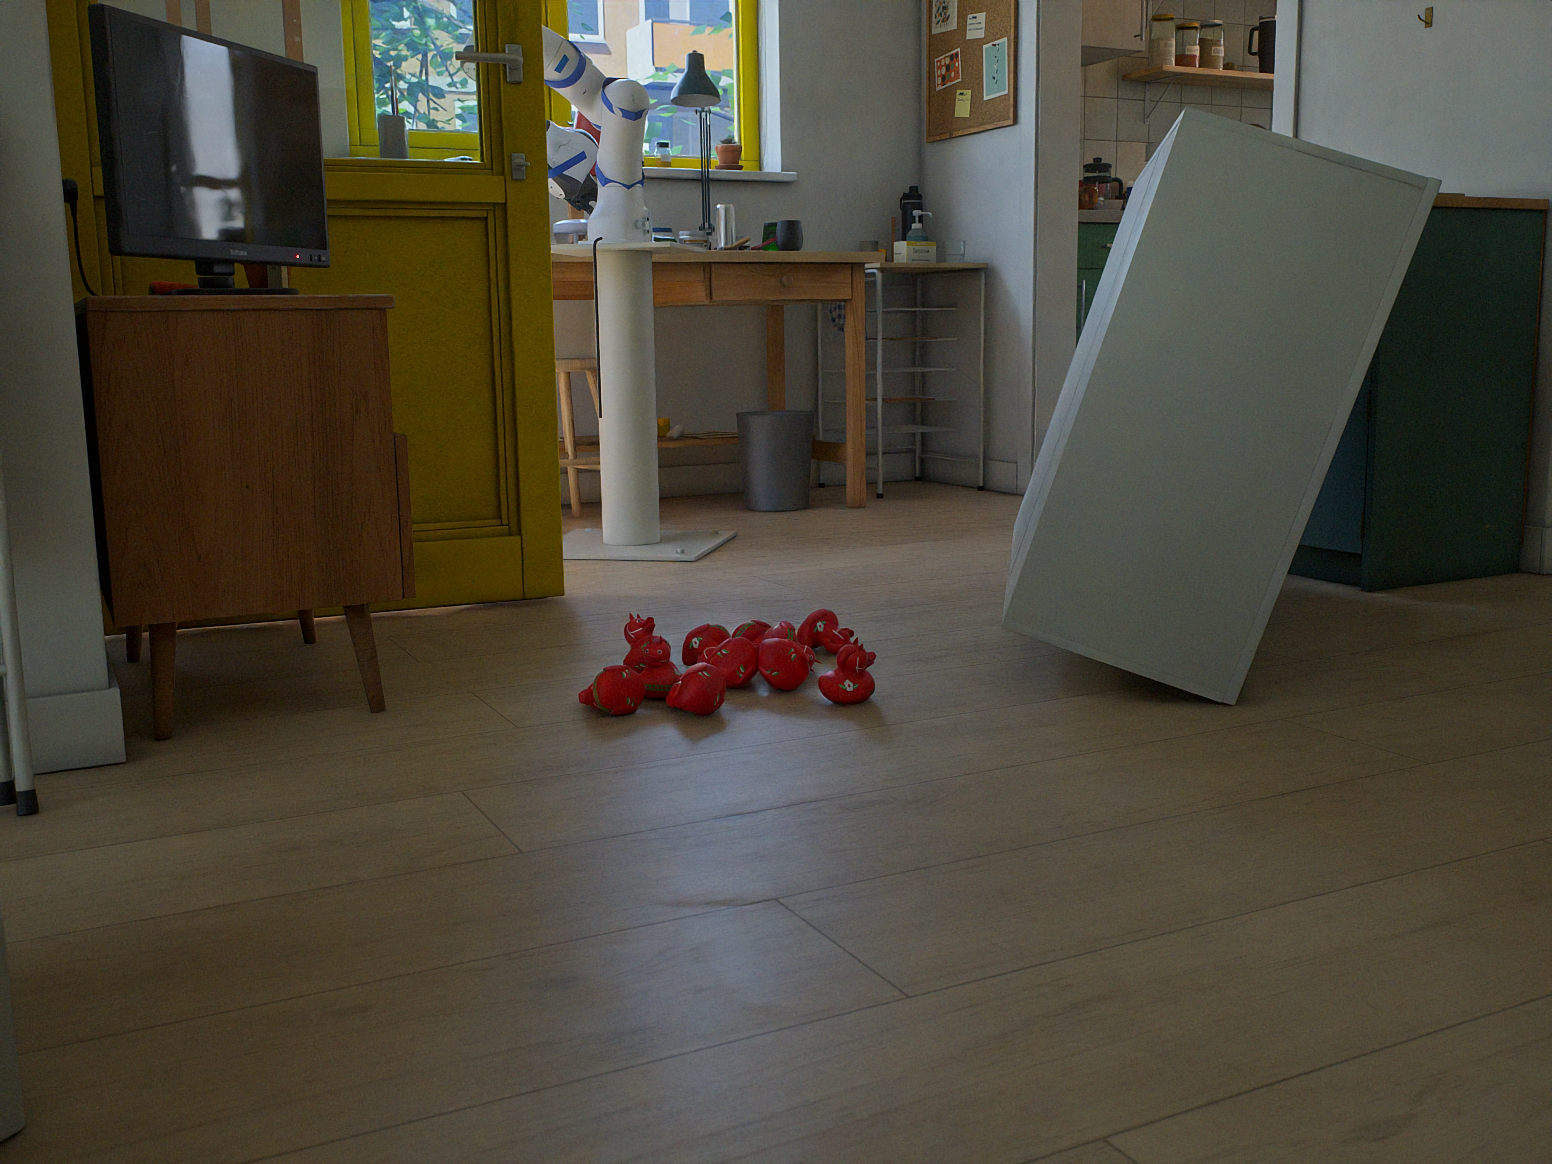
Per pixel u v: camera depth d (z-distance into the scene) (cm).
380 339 205.9
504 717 213.6
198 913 142.9
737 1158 99.2
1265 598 209.8
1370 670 233.2
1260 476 207.2
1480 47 318.9
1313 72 359.6
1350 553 307.0
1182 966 127.5
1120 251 259.4
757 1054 113.3
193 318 194.8
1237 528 208.9
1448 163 328.5
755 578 328.5
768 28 490.2
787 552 365.6
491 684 233.8
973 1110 104.7
